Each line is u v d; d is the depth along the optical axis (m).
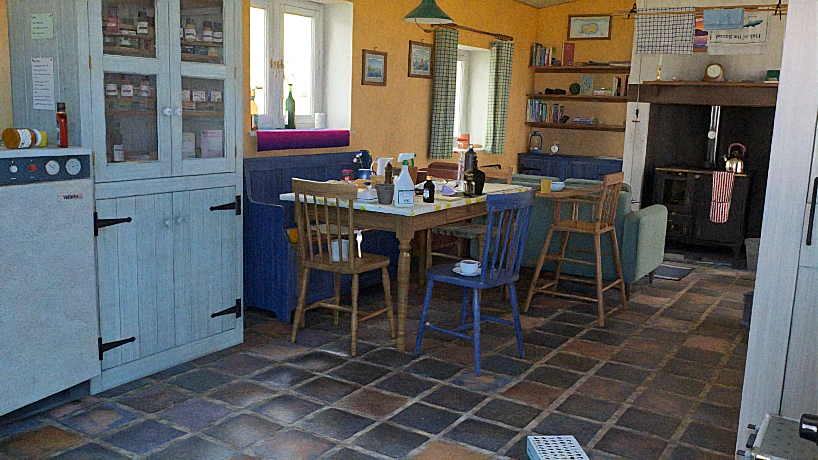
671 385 3.523
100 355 3.168
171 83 3.321
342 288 4.730
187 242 3.510
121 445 2.724
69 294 2.858
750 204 6.937
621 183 4.656
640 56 6.934
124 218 3.192
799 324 2.131
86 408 3.036
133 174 3.207
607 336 4.251
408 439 2.856
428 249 5.063
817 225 2.066
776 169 2.102
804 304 2.118
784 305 2.136
